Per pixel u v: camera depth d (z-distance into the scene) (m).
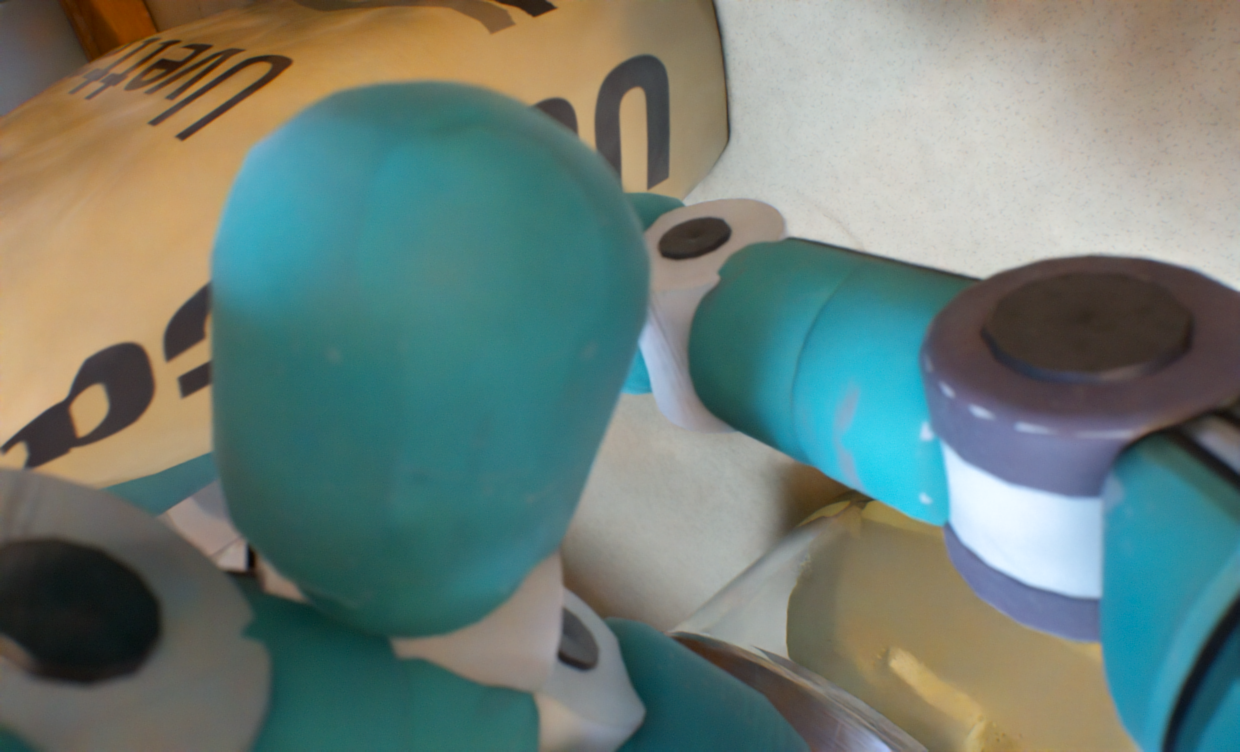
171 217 0.098
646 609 0.304
